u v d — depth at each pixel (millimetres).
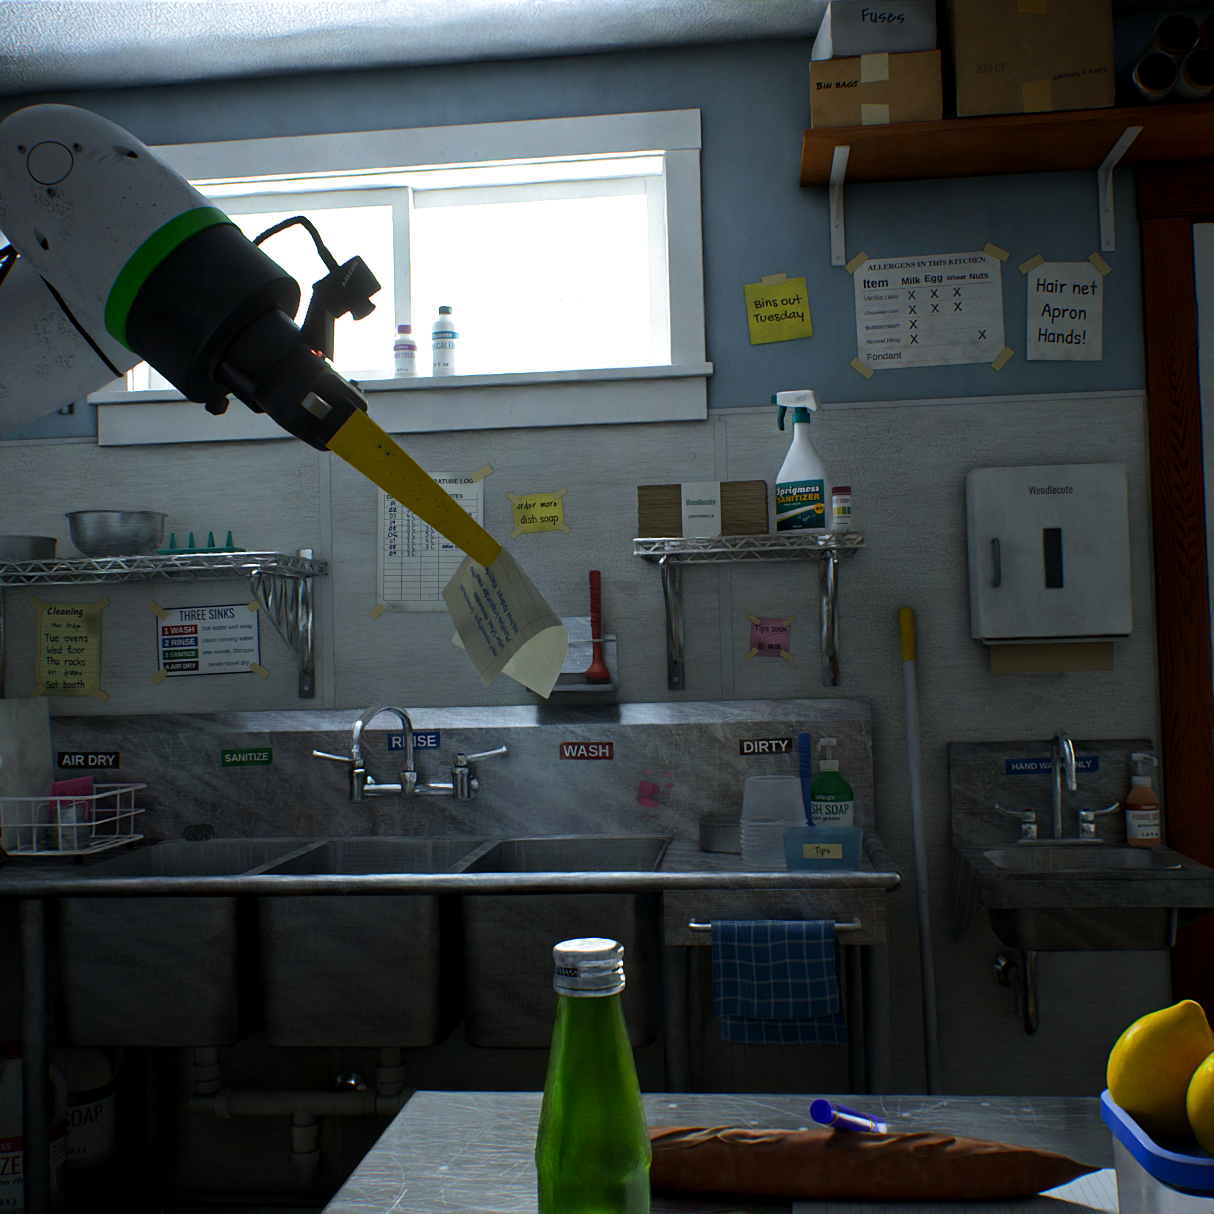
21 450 2867
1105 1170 882
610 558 2725
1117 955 2594
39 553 2655
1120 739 2601
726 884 2100
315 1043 2219
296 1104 2462
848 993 2550
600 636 2675
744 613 2693
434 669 2756
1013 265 2663
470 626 852
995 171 2648
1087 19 2405
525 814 2678
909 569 2661
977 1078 2614
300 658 2746
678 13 2604
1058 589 2520
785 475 2515
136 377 2855
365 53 2740
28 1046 2260
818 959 2018
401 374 2783
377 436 831
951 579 2652
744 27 2670
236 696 2798
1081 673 2619
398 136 2785
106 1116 2606
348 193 2884
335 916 2218
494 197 2883
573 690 2638
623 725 2663
